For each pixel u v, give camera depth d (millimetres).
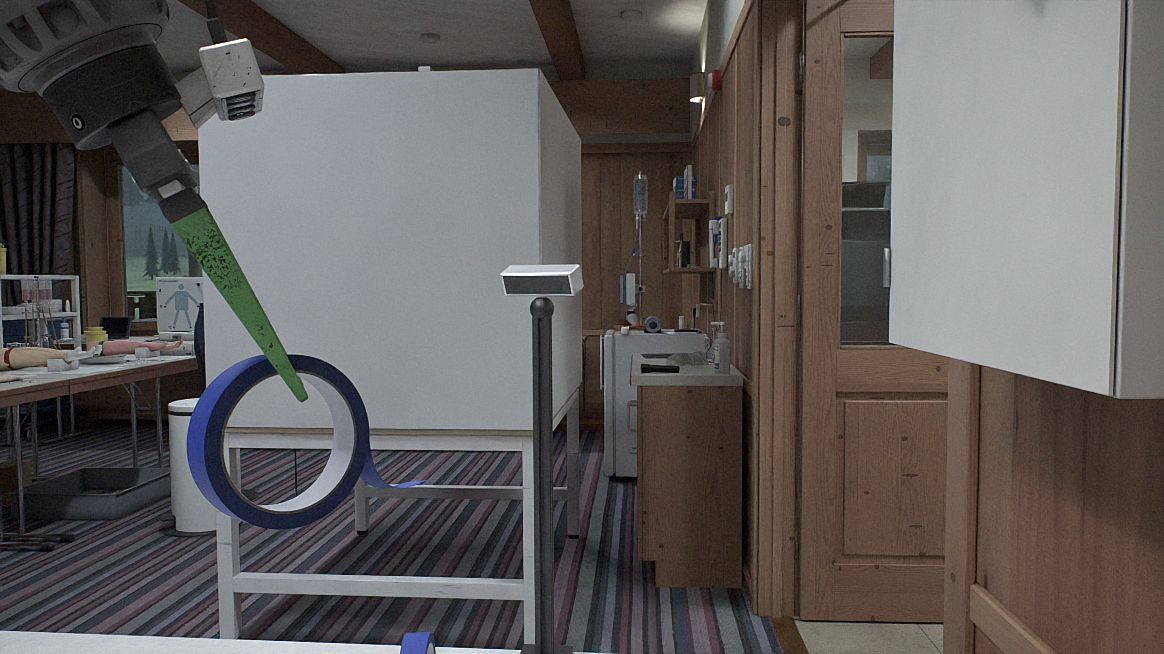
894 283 909
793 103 2919
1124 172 486
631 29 5812
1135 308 489
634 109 6526
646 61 6658
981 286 678
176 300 6817
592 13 5461
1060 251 551
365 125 2646
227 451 2764
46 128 6808
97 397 7115
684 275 6767
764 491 3004
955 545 1097
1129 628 737
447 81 2616
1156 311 489
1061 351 550
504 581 2735
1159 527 694
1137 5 480
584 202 6779
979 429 1060
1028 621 928
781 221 2933
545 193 2716
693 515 3307
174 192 433
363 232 2666
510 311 2642
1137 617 725
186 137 6745
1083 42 522
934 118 785
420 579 2758
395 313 2673
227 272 456
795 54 2908
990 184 661
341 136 2654
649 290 6790
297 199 2678
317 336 2699
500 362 2654
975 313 690
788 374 2974
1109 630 768
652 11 5427
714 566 3314
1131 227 487
